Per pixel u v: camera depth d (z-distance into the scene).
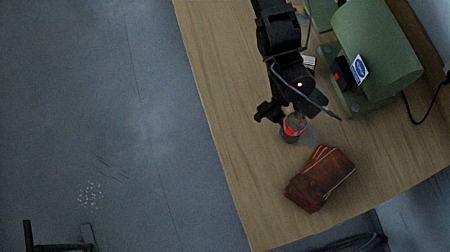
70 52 2.006
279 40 0.617
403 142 0.835
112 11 2.162
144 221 1.505
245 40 1.008
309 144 0.847
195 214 1.534
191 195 1.587
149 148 1.713
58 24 2.113
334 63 0.887
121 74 1.934
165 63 1.972
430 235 0.997
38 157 1.651
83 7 2.181
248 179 0.803
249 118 0.887
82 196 1.555
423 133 0.844
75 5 2.190
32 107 1.809
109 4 2.190
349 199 0.764
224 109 0.901
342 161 0.786
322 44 0.999
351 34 0.789
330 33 1.018
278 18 0.627
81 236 1.434
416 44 0.939
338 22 0.826
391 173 0.792
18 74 1.919
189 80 1.918
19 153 1.652
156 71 1.946
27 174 1.591
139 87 1.894
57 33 2.077
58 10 2.171
